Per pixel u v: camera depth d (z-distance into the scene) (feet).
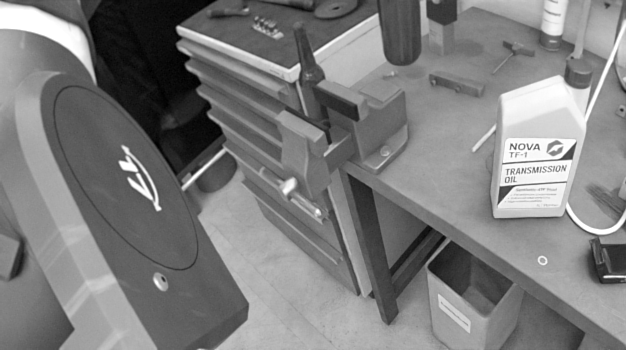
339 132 2.275
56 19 0.373
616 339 1.940
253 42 2.827
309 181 2.110
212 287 0.453
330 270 5.212
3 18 0.285
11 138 0.205
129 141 0.385
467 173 2.451
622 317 1.985
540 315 5.359
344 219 4.033
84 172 0.268
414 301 5.457
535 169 1.967
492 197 2.236
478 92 2.800
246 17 3.122
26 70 0.295
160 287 0.327
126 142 0.376
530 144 1.834
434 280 4.060
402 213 5.000
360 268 4.764
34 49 0.312
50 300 0.256
